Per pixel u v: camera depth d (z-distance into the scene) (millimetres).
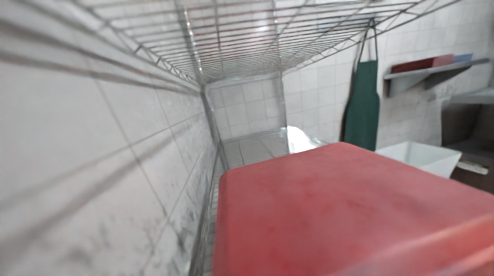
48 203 103
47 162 108
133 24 281
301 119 1106
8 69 98
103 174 151
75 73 145
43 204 101
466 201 188
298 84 1012
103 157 155
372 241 166
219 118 990
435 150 1126
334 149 409
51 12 104
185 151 406
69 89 136
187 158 409
